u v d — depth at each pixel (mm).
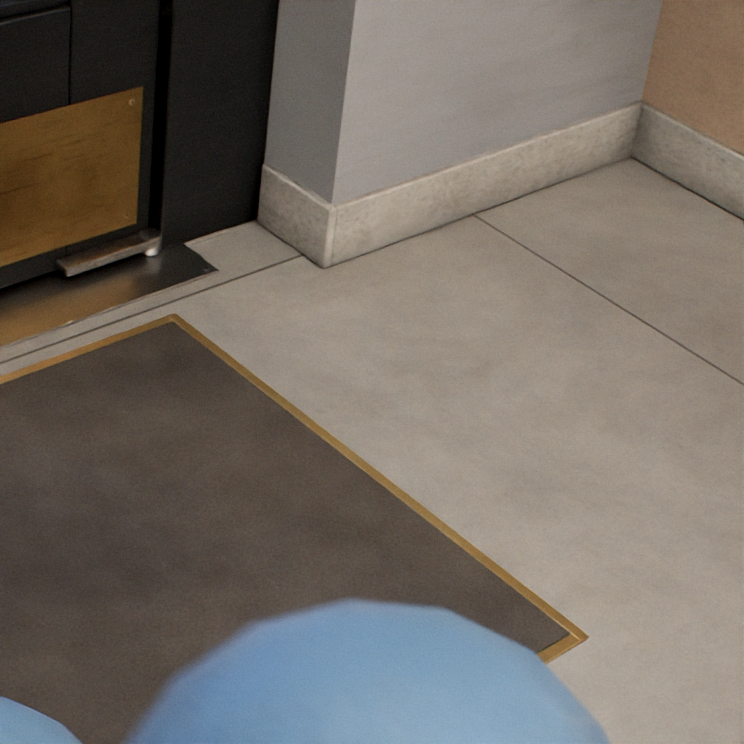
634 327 2044
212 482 1713
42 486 1679
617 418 1889
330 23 1937
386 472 1765
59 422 1763
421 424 1839
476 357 1954
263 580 1606
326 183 2028
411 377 1907
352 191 2046
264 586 1600
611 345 2006
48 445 1731
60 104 1865
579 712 54
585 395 1918
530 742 51
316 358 1916
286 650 53
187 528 1653
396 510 1711
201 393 1831
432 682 52
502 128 2185
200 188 2049
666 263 2174
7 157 1850
